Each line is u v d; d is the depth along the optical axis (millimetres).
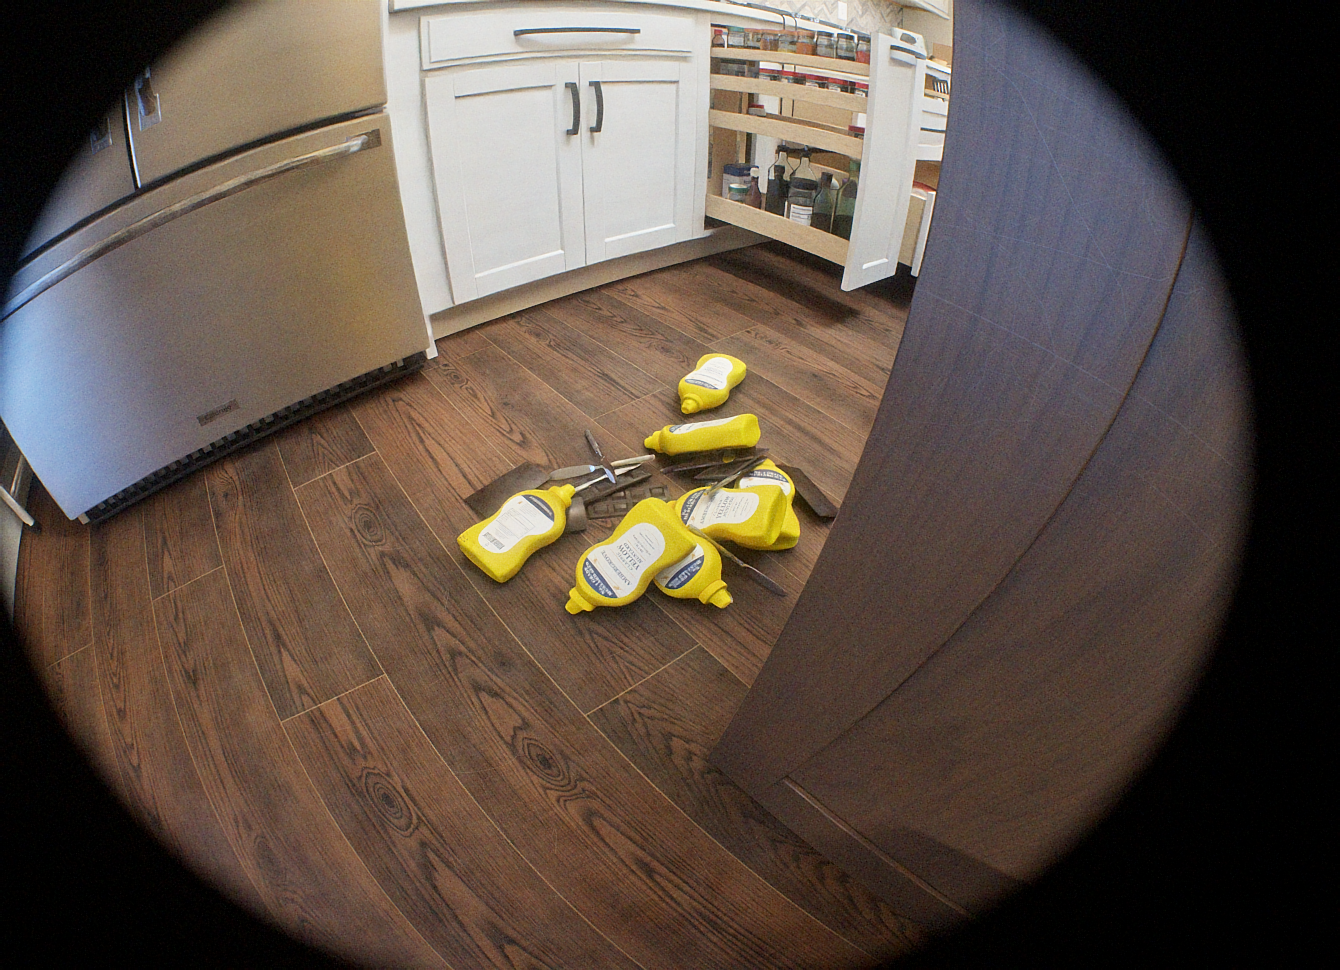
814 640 311
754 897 438
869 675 281
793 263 1707
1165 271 88
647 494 936
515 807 543
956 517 194
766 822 520
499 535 801
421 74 828
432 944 373
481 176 1058
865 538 242
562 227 1257
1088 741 164
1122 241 96
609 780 576
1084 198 100
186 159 571
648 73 1085
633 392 1157
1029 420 151
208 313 765
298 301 873
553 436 1055
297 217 775
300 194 752
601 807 547
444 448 1032
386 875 446
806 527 879
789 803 468
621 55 1032
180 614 713
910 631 240
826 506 895
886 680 270
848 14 1919
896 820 333
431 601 777
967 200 133
